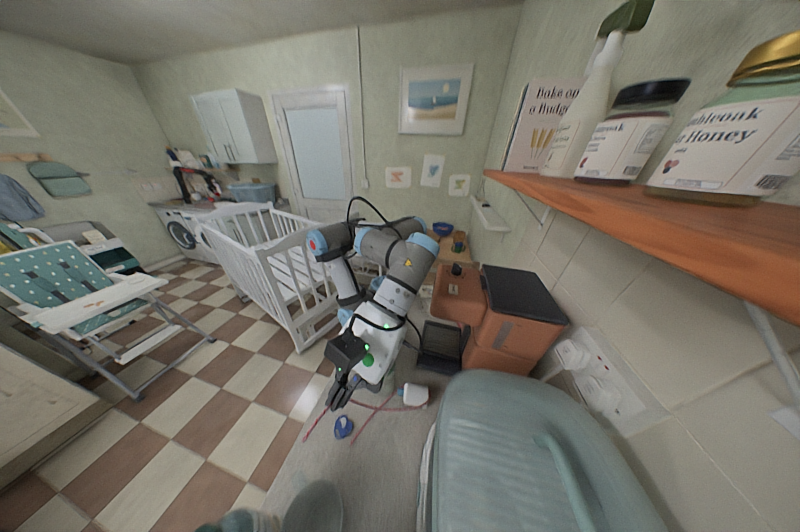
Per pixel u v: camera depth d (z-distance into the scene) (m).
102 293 1.055
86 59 1.858
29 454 0.924
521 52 1.082
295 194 2.441
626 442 0.265
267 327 1.785
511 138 0.507
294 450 0.404
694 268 0.085
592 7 0.498
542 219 0.587
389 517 0.329
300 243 1.216
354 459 0.394
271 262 1.729
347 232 0.510
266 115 2.009
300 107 1.883
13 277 0.974
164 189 2.578
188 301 2.066
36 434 0.906
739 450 0.172
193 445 1.035
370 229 0.360
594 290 0.361
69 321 0.862
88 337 1.054
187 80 2.031
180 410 1.178
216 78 1.941
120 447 1.014
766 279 0.065
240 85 1.916
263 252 1.033
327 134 1.966
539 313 0.365
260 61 1.757
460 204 1.965
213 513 0.835
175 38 1.614
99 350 1.518
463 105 1.533
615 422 0.261
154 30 1.507
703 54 0.249
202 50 1.805
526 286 0.443
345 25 1.450
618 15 0.264
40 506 0.828
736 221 0.103
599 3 0.472
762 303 0.066
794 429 0.147
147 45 1.715
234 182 2.599
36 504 0.833
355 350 0.231
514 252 0.781
